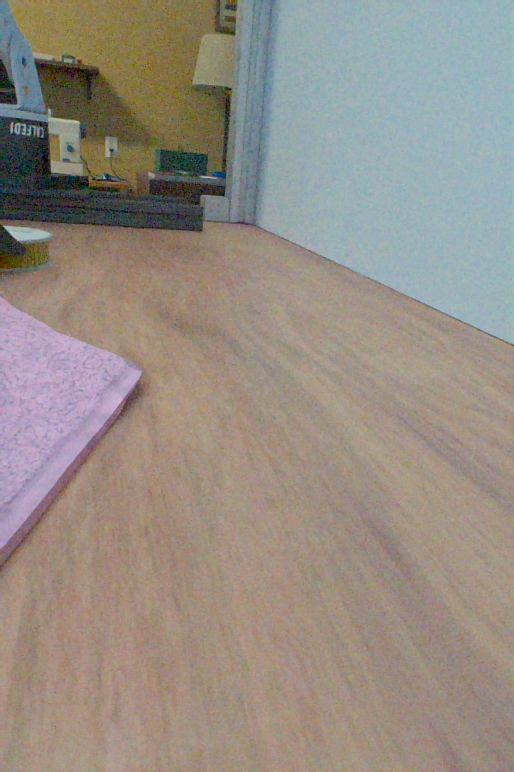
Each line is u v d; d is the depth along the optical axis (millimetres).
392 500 152
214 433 179
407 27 412
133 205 649
